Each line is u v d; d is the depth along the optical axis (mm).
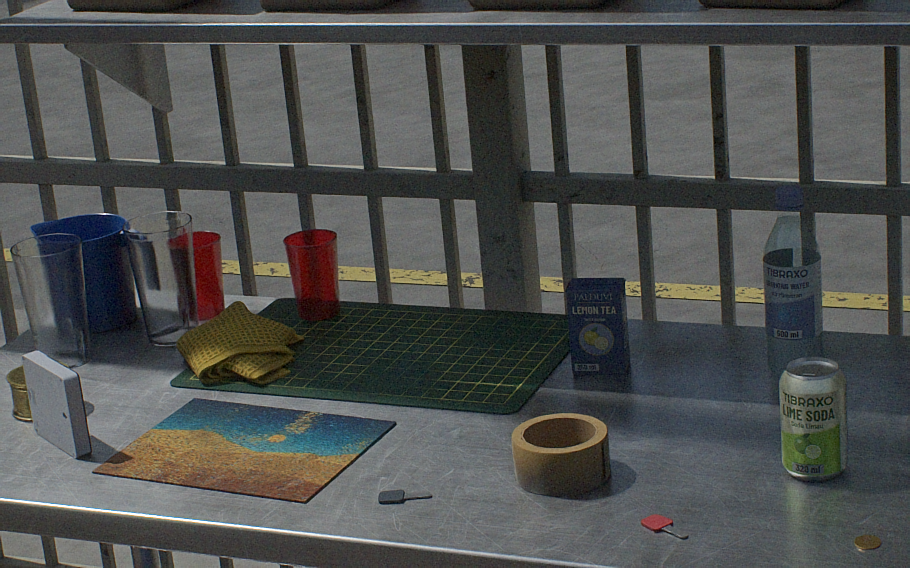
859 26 1971
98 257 2496
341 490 2020
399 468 2058
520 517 1925
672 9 2109
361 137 2563
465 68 2446
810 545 1817
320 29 2209
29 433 2238
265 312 2540
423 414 2187
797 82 2310
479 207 2507
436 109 2506
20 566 3060
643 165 2423
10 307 2901
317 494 2016
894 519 1850
